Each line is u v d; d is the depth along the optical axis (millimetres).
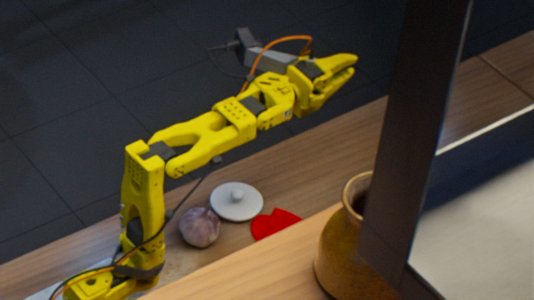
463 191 783
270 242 1263
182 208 1806
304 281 1225
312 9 3535
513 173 793
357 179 1174
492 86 1977
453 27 630
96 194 3040
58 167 3110
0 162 3128
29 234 2953
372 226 762
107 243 1762
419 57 663
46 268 1733
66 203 3022
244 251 1255
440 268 738
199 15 3527
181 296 1217
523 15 3497
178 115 3233
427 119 677
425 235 758
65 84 3331
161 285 1704
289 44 3426
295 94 1584
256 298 1212
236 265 1243
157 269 1613
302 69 1579
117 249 1622
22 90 3319
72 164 3116
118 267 1598
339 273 1177
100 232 1778
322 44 3423
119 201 3021
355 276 1167
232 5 3556
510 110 1936
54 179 3080
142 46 3436
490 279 731
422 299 743
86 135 3189
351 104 3246
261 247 1258
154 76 3345
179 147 3148
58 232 2955
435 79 658
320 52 3399
